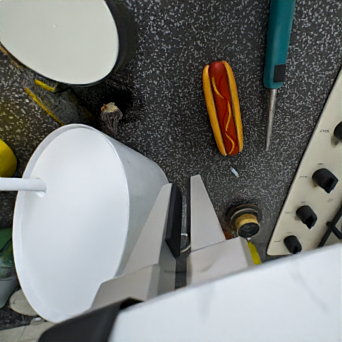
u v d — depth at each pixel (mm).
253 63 283
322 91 321
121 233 186
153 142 322
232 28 257
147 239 61
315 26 272
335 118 343
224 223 453
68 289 211
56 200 239
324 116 338
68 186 232
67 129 243
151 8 236
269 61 264
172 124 311
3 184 238
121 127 301
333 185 374
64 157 242
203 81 261
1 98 262
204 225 59
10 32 156
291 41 276
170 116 303
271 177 402
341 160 395
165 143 326
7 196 333
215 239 53
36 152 262
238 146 320
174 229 66
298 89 313
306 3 258
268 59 266
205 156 351
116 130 294
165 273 55
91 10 154
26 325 431
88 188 216
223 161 363
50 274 227
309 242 528
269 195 428
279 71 259
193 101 297
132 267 54
